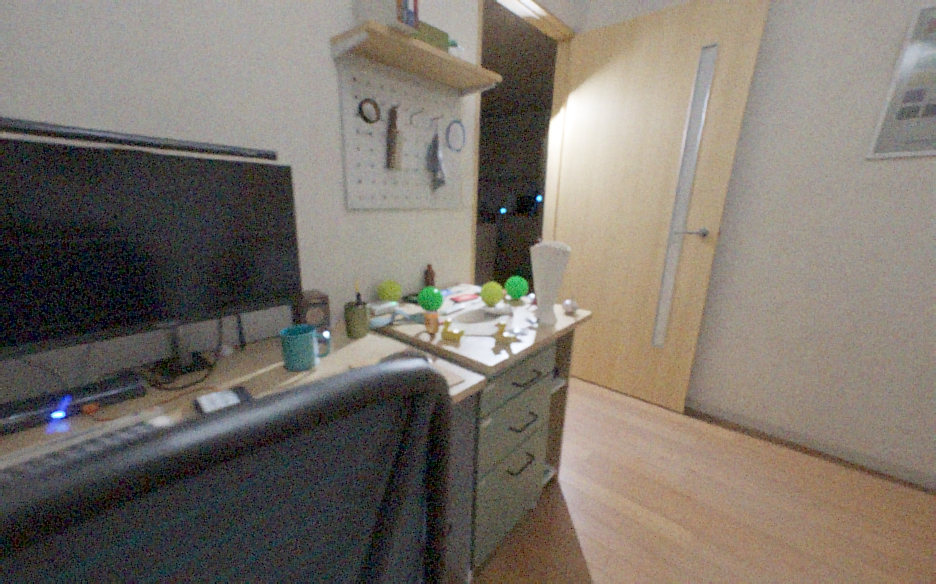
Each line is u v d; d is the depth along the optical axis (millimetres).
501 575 1150
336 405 213
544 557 1210
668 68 1802
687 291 1913
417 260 1507
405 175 1358
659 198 1922
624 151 1993
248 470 198
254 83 967
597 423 1940
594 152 2096
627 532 1309
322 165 1140
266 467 206
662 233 1942
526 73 3948
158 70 831
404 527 366
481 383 860
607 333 2232
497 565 1180
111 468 149
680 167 1837
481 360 912
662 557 1224
